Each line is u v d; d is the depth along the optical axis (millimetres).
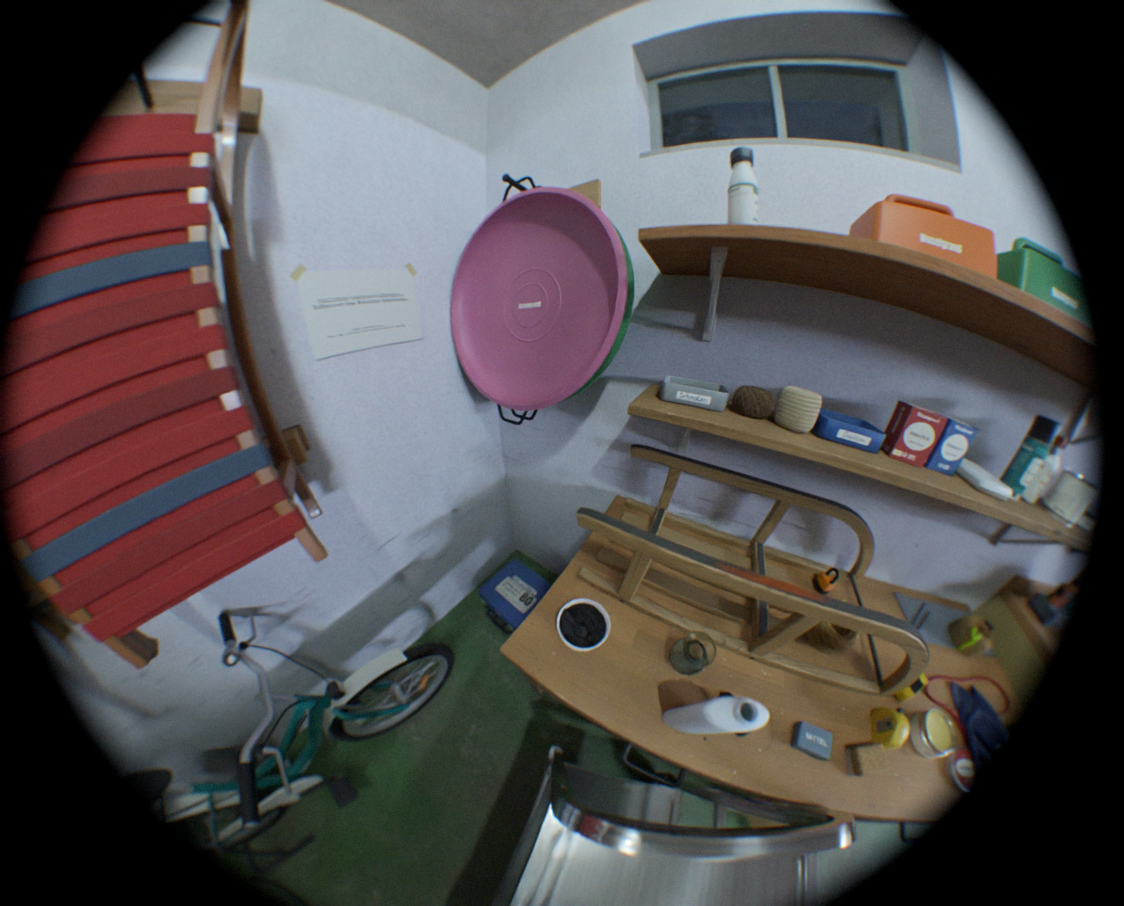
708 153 260
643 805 216
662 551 304
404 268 501
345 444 507
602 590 434
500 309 626
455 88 314
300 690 360
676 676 266
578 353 519
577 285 474
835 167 137
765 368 388
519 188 402
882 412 246
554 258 483
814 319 291
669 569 475
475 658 788
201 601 190
